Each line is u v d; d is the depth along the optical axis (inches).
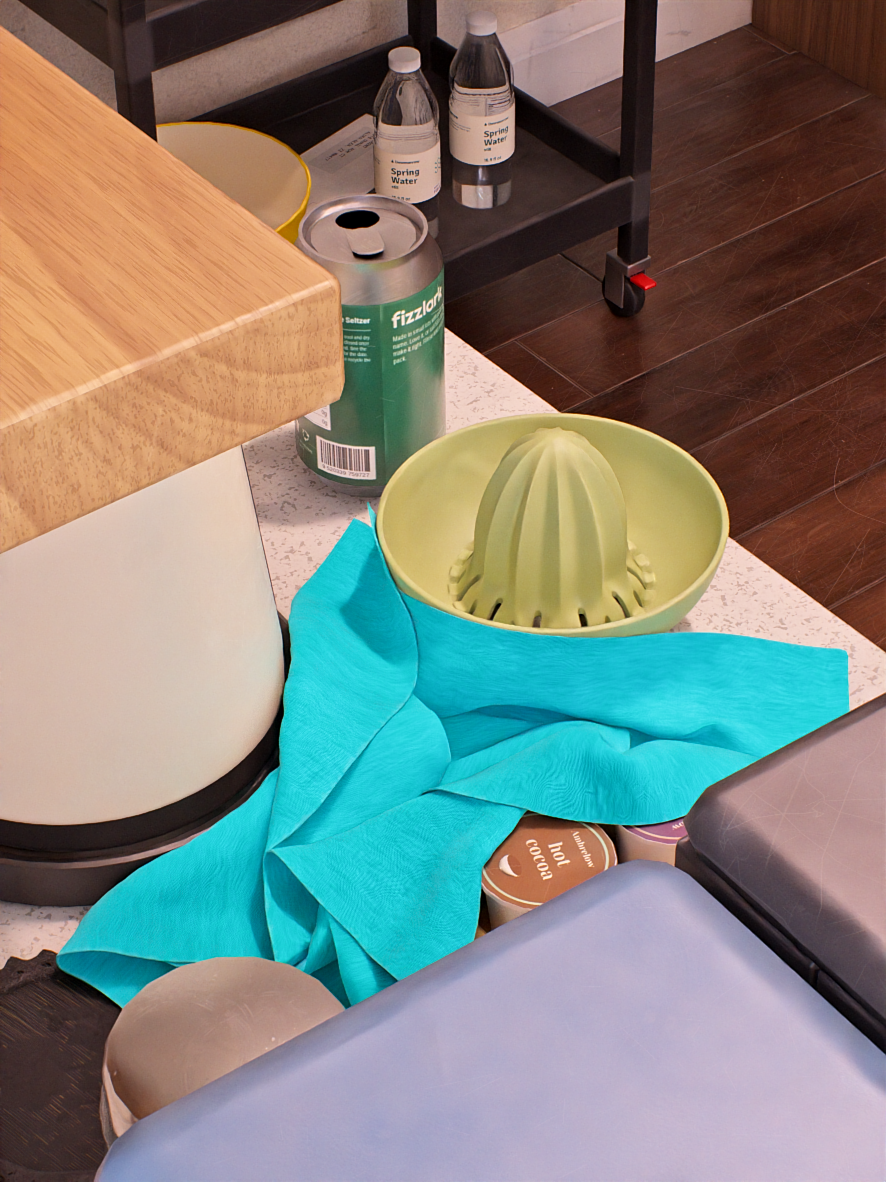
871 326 114.82
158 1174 23.26
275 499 48.79
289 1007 34.48
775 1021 24.33
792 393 111.40
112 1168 23.47
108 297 22.13
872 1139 23.34
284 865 40.75
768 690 44.49
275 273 22.35
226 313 21.94
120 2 90.75
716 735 43.62
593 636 42.57
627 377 112.37
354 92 118.73
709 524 45.11
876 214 121.17
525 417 46.57
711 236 120.04
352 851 40.38
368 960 39.36
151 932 40.17
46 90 24.57
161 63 93.00
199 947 40.22
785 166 124.22
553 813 39.78
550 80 127.59
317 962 39.86
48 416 21.09
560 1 126.20
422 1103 23.70
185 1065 33.81
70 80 24.74
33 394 21.16
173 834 41.79
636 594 45.01
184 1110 23.84
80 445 21.43
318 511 48.52
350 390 47.01
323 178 113.51
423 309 46.47
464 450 46.45
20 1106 38.59
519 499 43.67
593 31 127.69
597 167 113.06
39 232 22.85
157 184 23.38
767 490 106.72
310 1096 23.77
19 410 21.02
